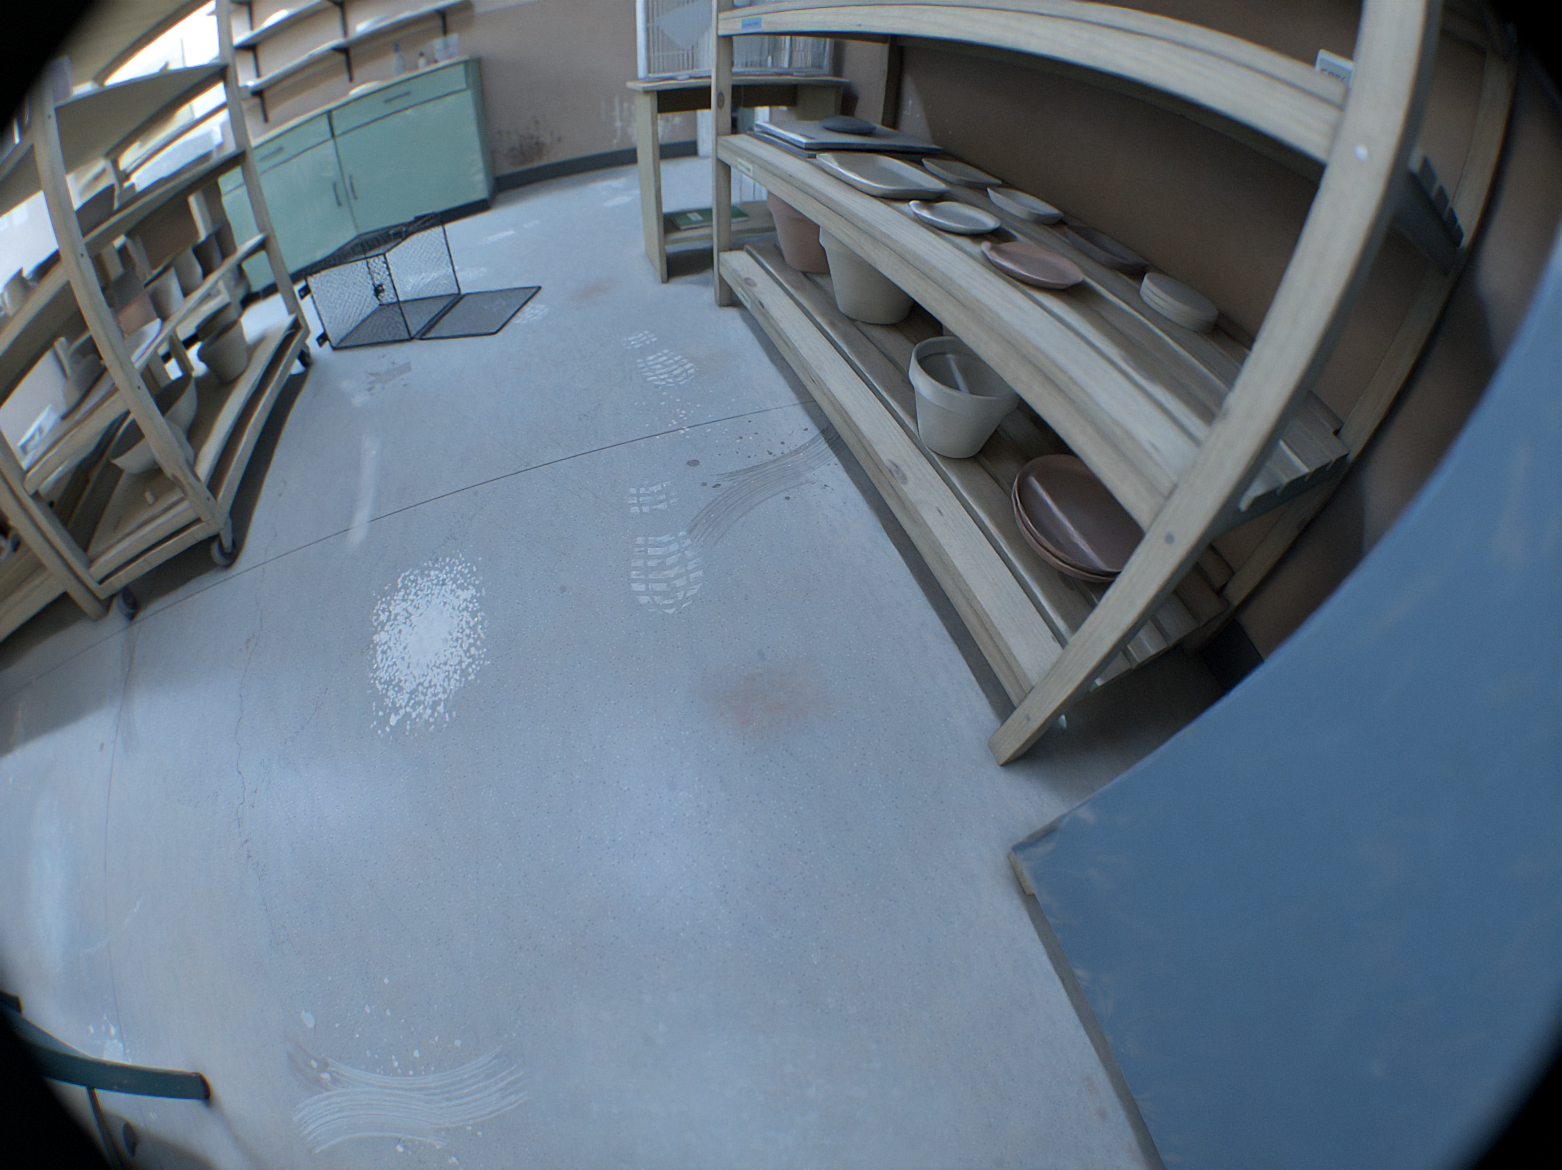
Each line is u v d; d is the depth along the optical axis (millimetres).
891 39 926
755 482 995
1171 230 624
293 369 1310
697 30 1009
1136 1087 338
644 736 708
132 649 657
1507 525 85
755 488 986
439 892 547
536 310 1409
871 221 626
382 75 1536
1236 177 476
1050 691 560
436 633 776
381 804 604
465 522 916
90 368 465
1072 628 643
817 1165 383
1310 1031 165
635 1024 484
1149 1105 314
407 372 1234
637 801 655
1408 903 124
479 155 1896
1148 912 336
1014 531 735
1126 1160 339
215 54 710
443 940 510
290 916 470
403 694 708
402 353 1300
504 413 1109
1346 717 177
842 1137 407
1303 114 144
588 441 1052
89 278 277
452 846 588
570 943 536
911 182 768
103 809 430
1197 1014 273
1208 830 276
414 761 650
